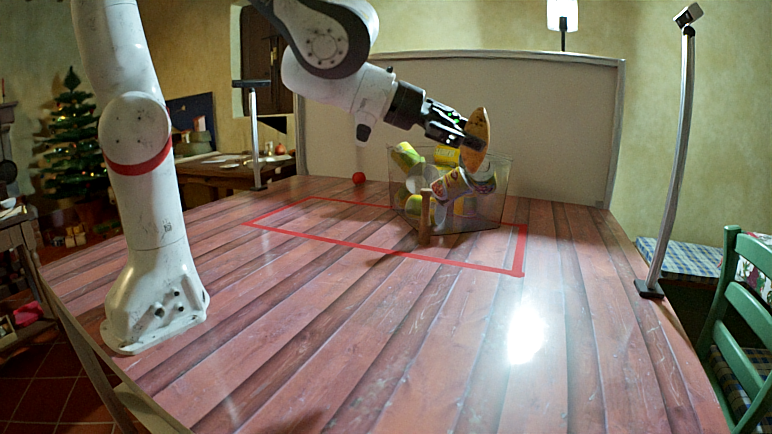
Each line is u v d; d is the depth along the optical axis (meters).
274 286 0.649
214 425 0.326
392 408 0.372
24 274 1.383
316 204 1.203
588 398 0.357
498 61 1.194
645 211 1.535
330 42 0.358
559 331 0.499
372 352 0.472
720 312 0.627
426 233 0.840
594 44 1.402
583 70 1.068
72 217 3.266
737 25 0.988
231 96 2.451
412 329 0.525
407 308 0.583
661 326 0.473
